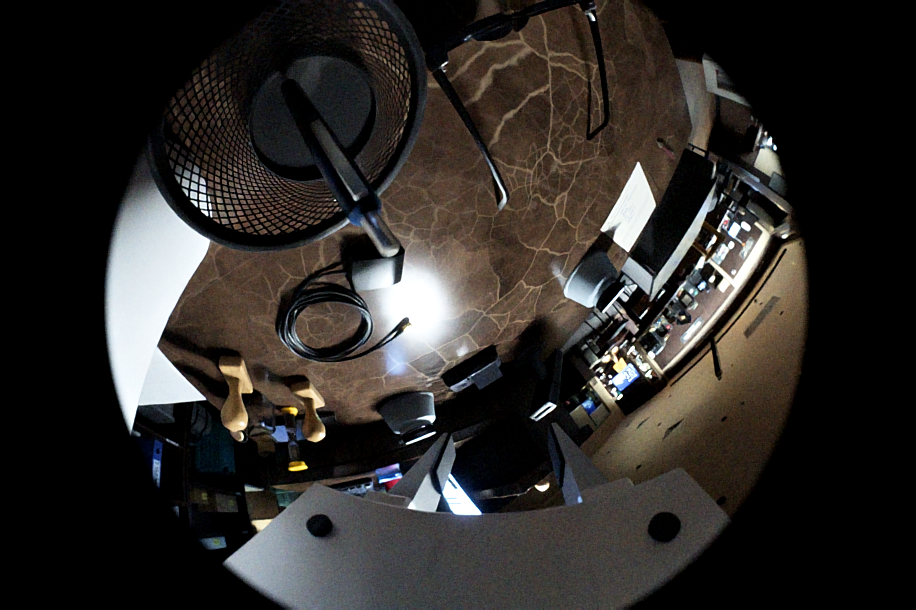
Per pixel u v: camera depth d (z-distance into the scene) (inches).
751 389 41.04
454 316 11.37
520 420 22.24
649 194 12.30
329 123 3.66
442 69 2.76
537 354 22.16
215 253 3.95
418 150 5.31
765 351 43.57
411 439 14.65
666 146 9.24
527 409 23.40
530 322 16.22
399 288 8.53
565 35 3.39
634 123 7.04
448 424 19.86
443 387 17.36
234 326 5.65
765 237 75.34
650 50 3.68
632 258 22.00
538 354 22.48
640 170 9.84
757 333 59.87
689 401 100.84
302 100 1.98
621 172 9.34
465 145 5.73
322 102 3.20
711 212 118.54
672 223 17.87
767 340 45.66
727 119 42.92
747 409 36.34
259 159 3.14
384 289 8.22
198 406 33.60
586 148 7.38
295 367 8.57
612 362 255.78
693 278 153.48
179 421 22.38
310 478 11.79
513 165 6.87
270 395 8.90
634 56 4.03
